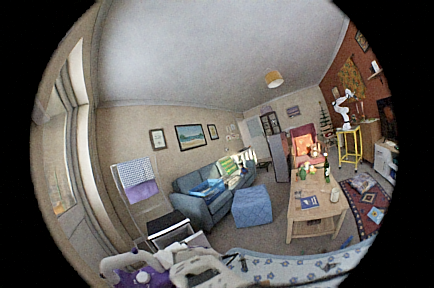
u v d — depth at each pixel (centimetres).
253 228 106.6
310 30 43.2
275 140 190.7
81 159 49.4
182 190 166.6
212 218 124.0
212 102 293.4
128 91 119.5
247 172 215.6
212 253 10.8
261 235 89.4
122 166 89.9
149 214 133.2
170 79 141.9
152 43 65.4
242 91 266.1
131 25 30.8
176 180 169.2
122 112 134.3
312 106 287.1
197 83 179.9
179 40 76.2
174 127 212.7
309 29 42.4
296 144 186.4
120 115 131.2
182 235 101.4
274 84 183.5
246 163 256.2
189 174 189.1
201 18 53.2
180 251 10.0
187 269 6.3
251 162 248.0
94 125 88.5
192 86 184.9
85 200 40.8
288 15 35.4
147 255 11.2
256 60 139.9
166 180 175.1
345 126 86.5
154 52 79.1
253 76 195.4
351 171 73.3
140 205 127.7
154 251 85.2
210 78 175.0
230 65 147.7
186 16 46.8
